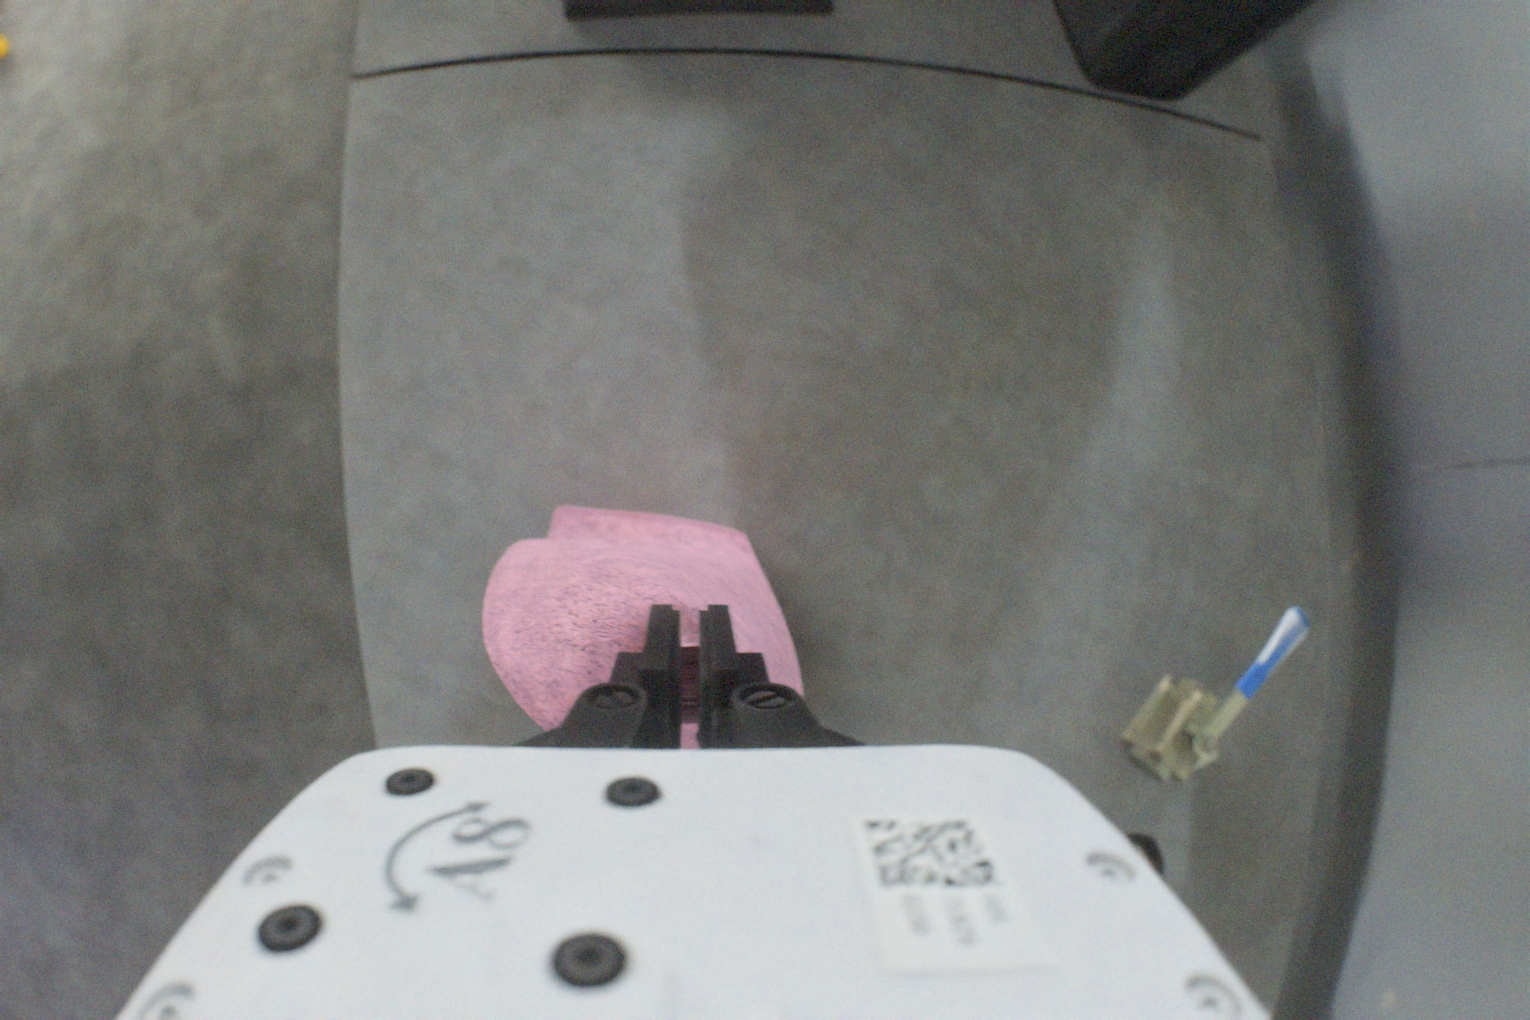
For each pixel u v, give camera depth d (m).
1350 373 0.660
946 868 0.056
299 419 1.129
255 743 1.120
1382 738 0.631
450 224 0.408
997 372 0.464
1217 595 0.499
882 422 0.451
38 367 1.030
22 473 1.028
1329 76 0.575
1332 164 0.615
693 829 0.063
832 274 0.445
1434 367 0.538
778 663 0.259
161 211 1.069
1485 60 0.374
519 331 0.416
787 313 0.441
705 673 0.122
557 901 0.051
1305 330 0.517
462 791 0.070
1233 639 0.503
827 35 0.443
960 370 0.459
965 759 0.080
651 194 0.427
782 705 0.113
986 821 0.065
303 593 1.135
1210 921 0.510
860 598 0.450
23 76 0.981
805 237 0.442
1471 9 0.365
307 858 0.055
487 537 0.415
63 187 1.023
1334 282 0.659
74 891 1.042
